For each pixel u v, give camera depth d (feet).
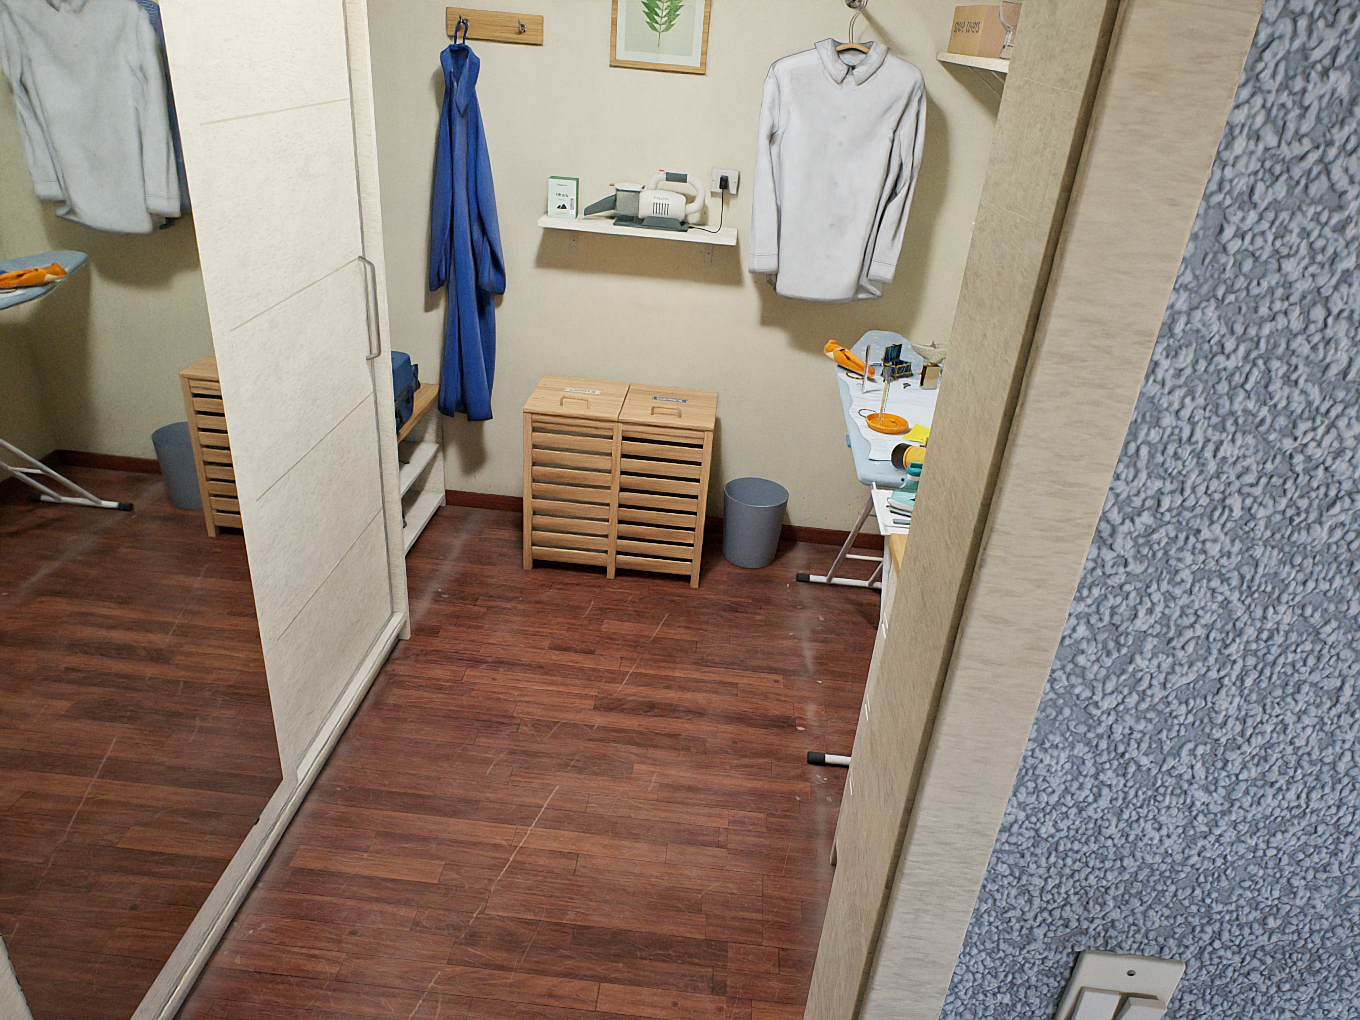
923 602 2.026
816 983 2.920
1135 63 1.299
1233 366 1.522
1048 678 1.829
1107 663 1.800
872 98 9.015
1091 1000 2.191
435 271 10.322
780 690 9.245
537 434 10.060
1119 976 2.169
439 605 10.065
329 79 6.731
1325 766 1.881
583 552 10.697
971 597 1.718
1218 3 1.260
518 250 10.545
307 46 6.353
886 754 2.242
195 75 5.121
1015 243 1.623
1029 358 1.524
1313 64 1.320
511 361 11.154
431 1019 5.985
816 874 7.263
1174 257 1.413
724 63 9.531
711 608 10.439
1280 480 1.609
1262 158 1.380
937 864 2.020
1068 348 1.488
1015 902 2.107
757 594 10.773
